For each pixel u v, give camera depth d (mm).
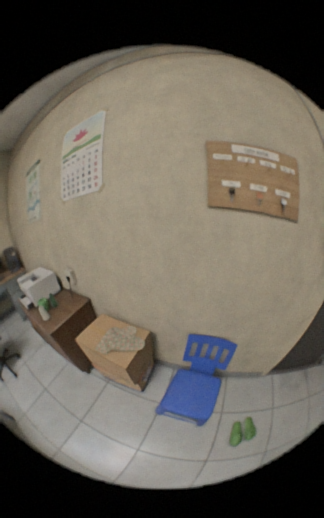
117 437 405
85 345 674
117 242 699
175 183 496
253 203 416
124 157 499
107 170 549
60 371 871
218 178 423
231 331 699
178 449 325
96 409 618
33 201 832
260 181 369
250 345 700
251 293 574
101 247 749
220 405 663
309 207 321
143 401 758
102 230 700
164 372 1031
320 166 194
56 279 1002
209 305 675
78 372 924
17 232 1218
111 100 332
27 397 405
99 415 570
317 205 294
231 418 518
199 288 655
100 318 902
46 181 695
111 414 605
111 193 596
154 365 1102
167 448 340
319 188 254
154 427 533
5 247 1312
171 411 533
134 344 709
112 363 600
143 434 465
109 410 637
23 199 899
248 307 606
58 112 377
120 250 713
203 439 389
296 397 397
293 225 389
